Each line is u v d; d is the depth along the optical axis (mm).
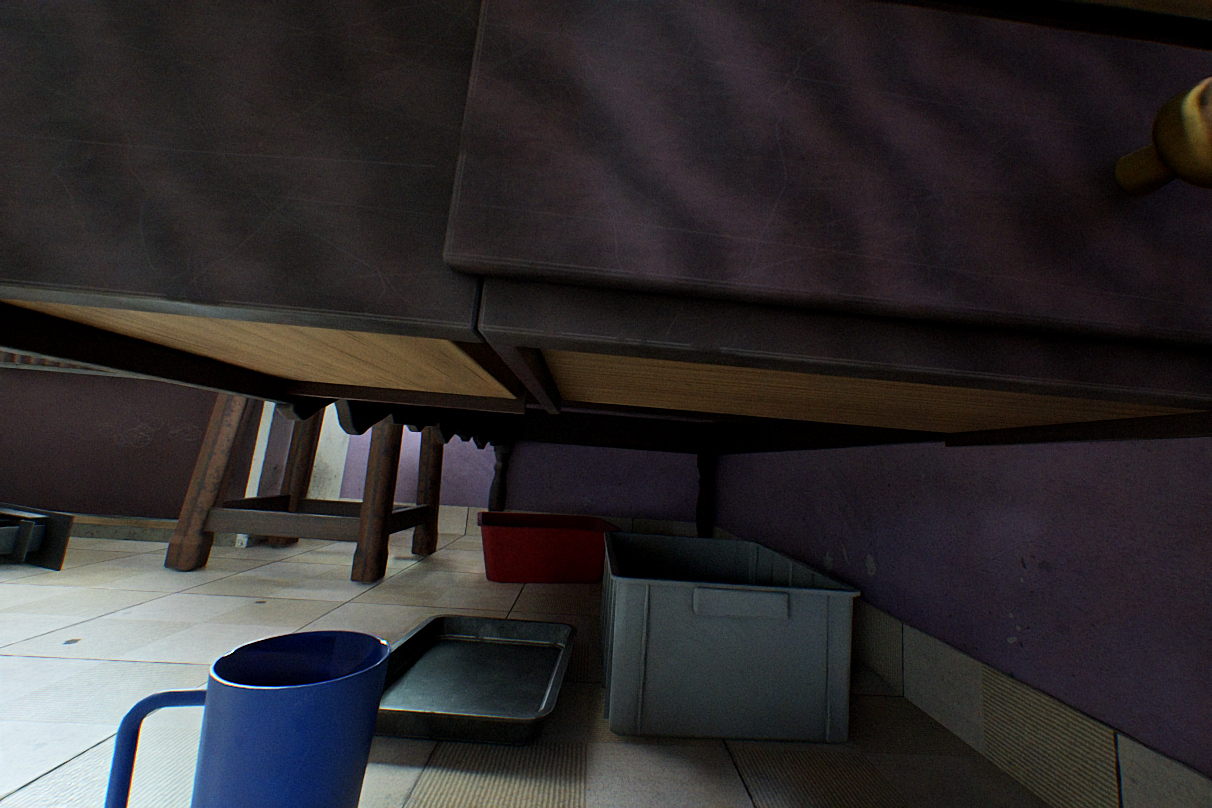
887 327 170
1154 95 181
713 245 156
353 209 161
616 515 1912
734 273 155
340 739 339
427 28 174
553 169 156
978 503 625
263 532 1098
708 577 954
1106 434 390
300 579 1086
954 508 665
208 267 154
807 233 160
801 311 168
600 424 1920
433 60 172
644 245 154
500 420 1765
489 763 490
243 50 166
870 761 545
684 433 1942
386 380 484
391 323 158
